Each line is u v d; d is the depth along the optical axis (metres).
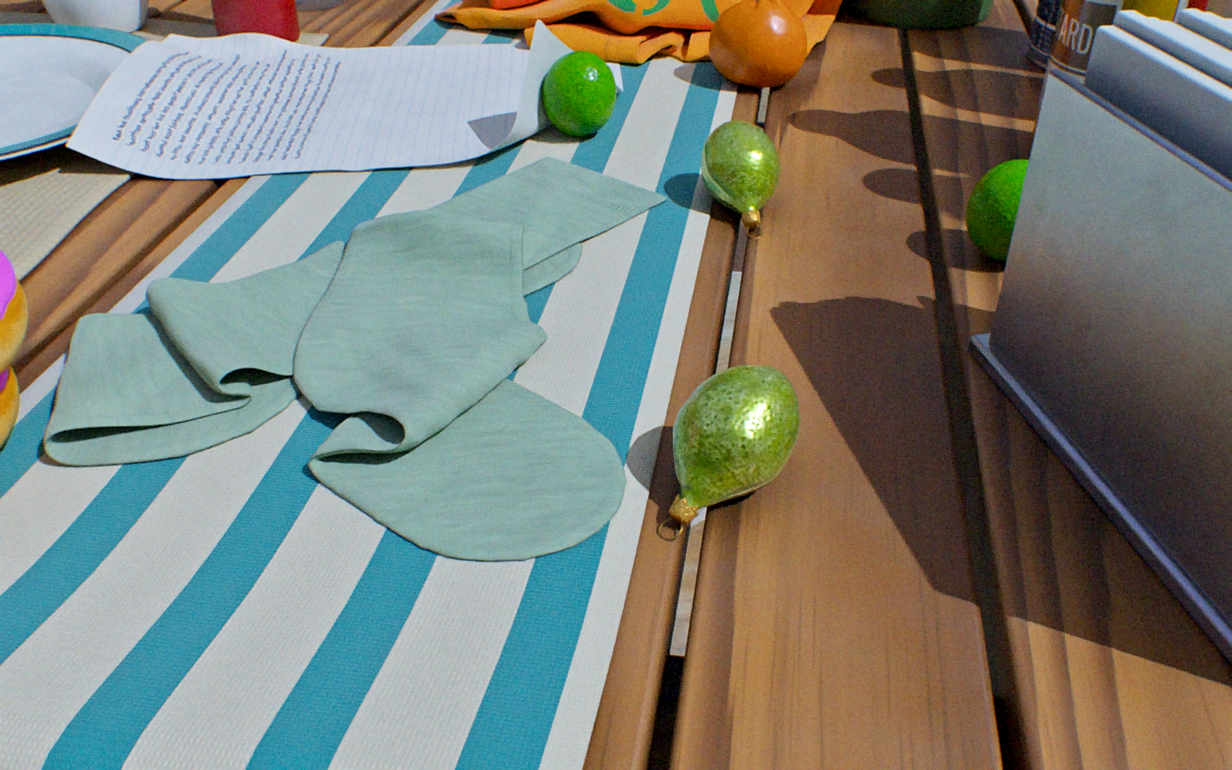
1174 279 0.323
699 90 0.694
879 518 0.365
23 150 0.565
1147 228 0.332
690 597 1.364
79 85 0.685
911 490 0.376
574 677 0.301
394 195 0.566
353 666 0.303
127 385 0.409
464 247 0.486
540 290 0.486
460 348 0.419
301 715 0.285
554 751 0.276
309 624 0.319
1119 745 0.291
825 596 0.335
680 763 0.286
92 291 0.491
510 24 0.776
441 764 0.271
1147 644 0.320
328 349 0.435
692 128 0.641
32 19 0.809
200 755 0.274
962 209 0.557
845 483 0.379
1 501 0.368
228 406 0.407
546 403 0.412
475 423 0.401
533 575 0.339
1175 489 0.332
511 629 0.319
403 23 0.813
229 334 0.428
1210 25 0.353
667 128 0.641
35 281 0.495
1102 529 0.360
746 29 0.671
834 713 0.299
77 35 0.721
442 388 0.393
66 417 0.386
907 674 0.311
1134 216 0.338
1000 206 0.484
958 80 0.714
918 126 0.672
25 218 0.539
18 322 0.362
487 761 0.272
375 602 0.329
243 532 0.356
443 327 0.444
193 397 0.410
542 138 0.630
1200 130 0.321
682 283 0.491
